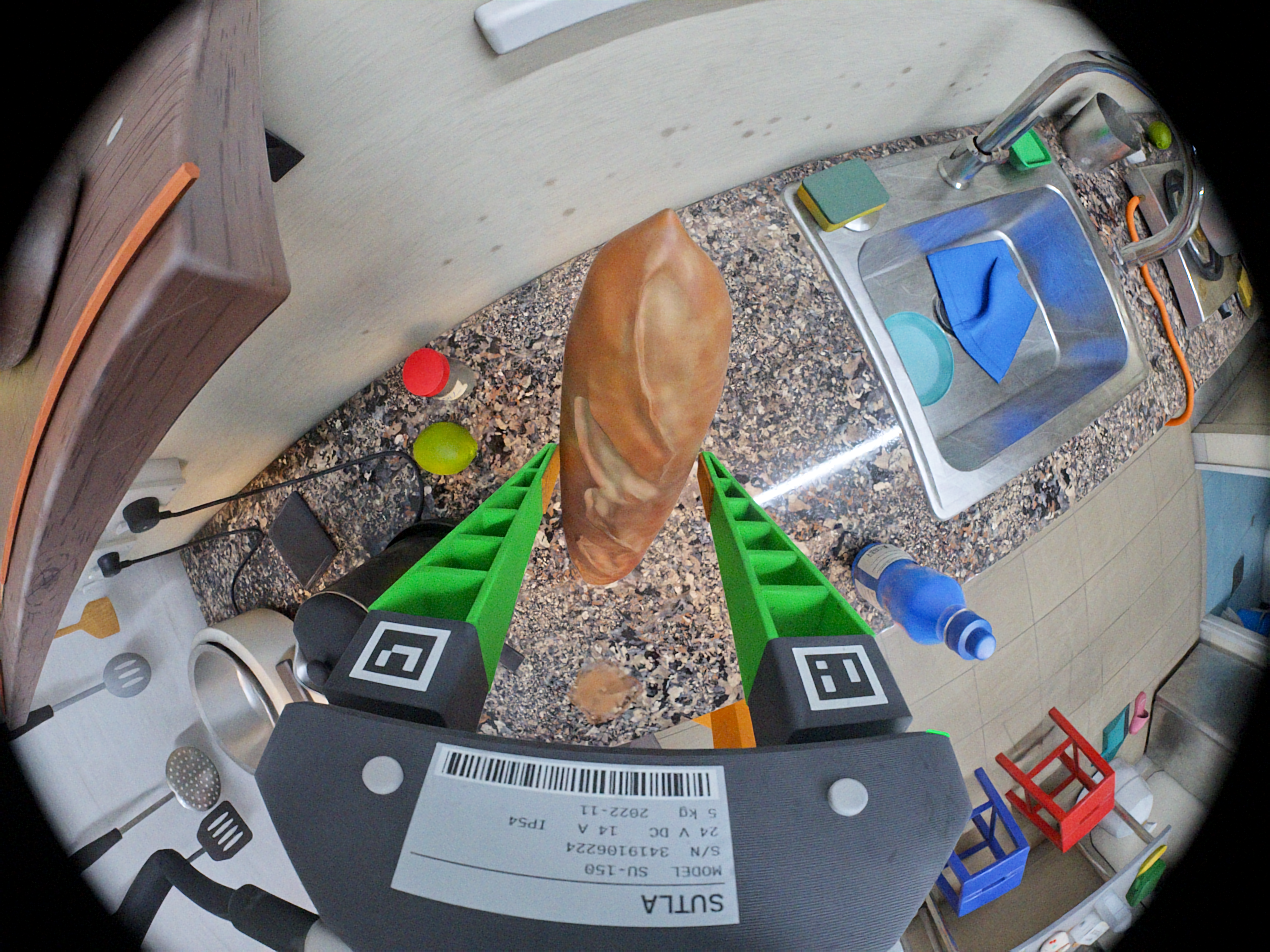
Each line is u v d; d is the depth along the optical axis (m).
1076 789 1.277
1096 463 0.449
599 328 0.106
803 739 0.069
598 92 0.248
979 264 0.588
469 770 0.053
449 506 0.545
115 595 0.450
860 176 0.421
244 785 0.537
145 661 0.430
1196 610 1.111
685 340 0.105
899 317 0.608
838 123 0.376
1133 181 0.343
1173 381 0.406
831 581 0.509
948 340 0.616
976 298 0.597
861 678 0.076
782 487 0.504
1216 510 1.049
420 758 0.053
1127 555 1.168
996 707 1.294
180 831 0.366
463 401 0.530
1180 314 0.384
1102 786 0.815
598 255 0.098
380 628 0.082
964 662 1.294
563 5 0.146
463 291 0.456
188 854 0.352
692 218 0.481
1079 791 1.276
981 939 1.057
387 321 0.428
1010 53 0.233
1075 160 0.381
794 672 0.079
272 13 0.083
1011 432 0.498
